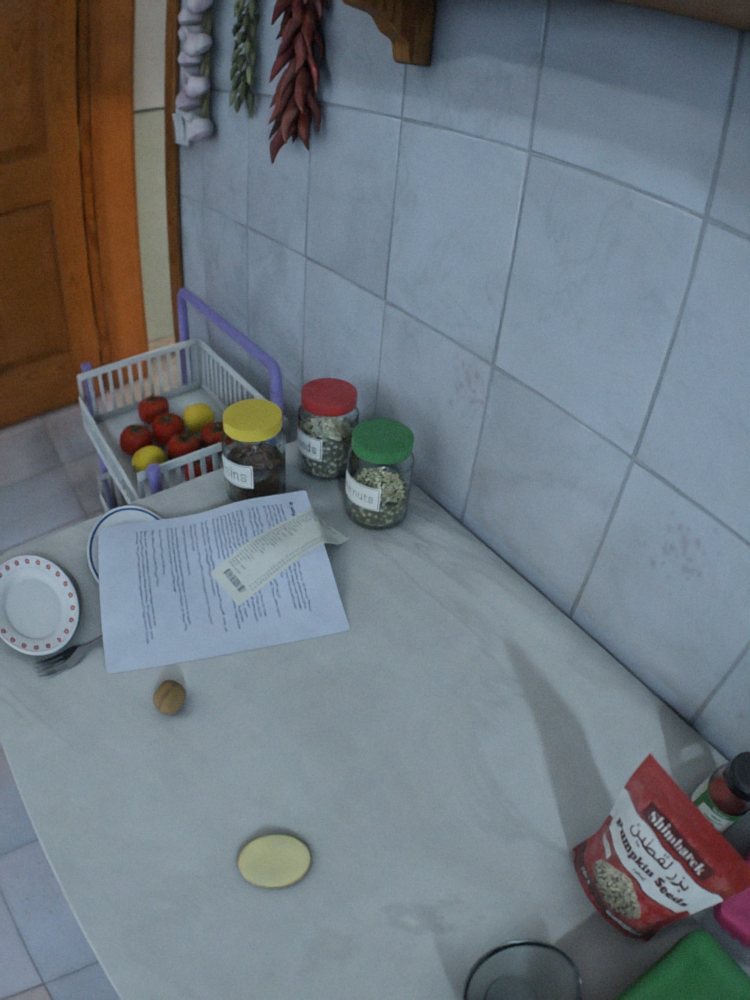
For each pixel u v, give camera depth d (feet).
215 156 3.549
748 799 1.603
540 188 1.880
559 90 1.646
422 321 2.620
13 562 2.395
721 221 1.433
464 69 1.887
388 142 2.345
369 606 2.473
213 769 1.896
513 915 1.586
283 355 3.706
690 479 1.834
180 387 4.579
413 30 1.849
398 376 2.885
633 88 1.449
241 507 2.686
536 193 1.902
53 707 1.979
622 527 2.134
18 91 5.106
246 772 1.903
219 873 1.632
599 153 1.647
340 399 2.819
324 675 2.217
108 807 1.738
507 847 1.760
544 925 1.558
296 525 2.614
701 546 1.877
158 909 1.513
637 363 1.853
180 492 2.885
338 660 2.270
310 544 2.554
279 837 1.717
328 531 2.729
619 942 1.499
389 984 1.413
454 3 1.768
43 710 1.963
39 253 6.470
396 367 2.873
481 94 1.886
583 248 1.849
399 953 1.489
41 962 3.064
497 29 1.698
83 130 5.964
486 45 1.766
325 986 1.397
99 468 6.994
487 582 2.611
